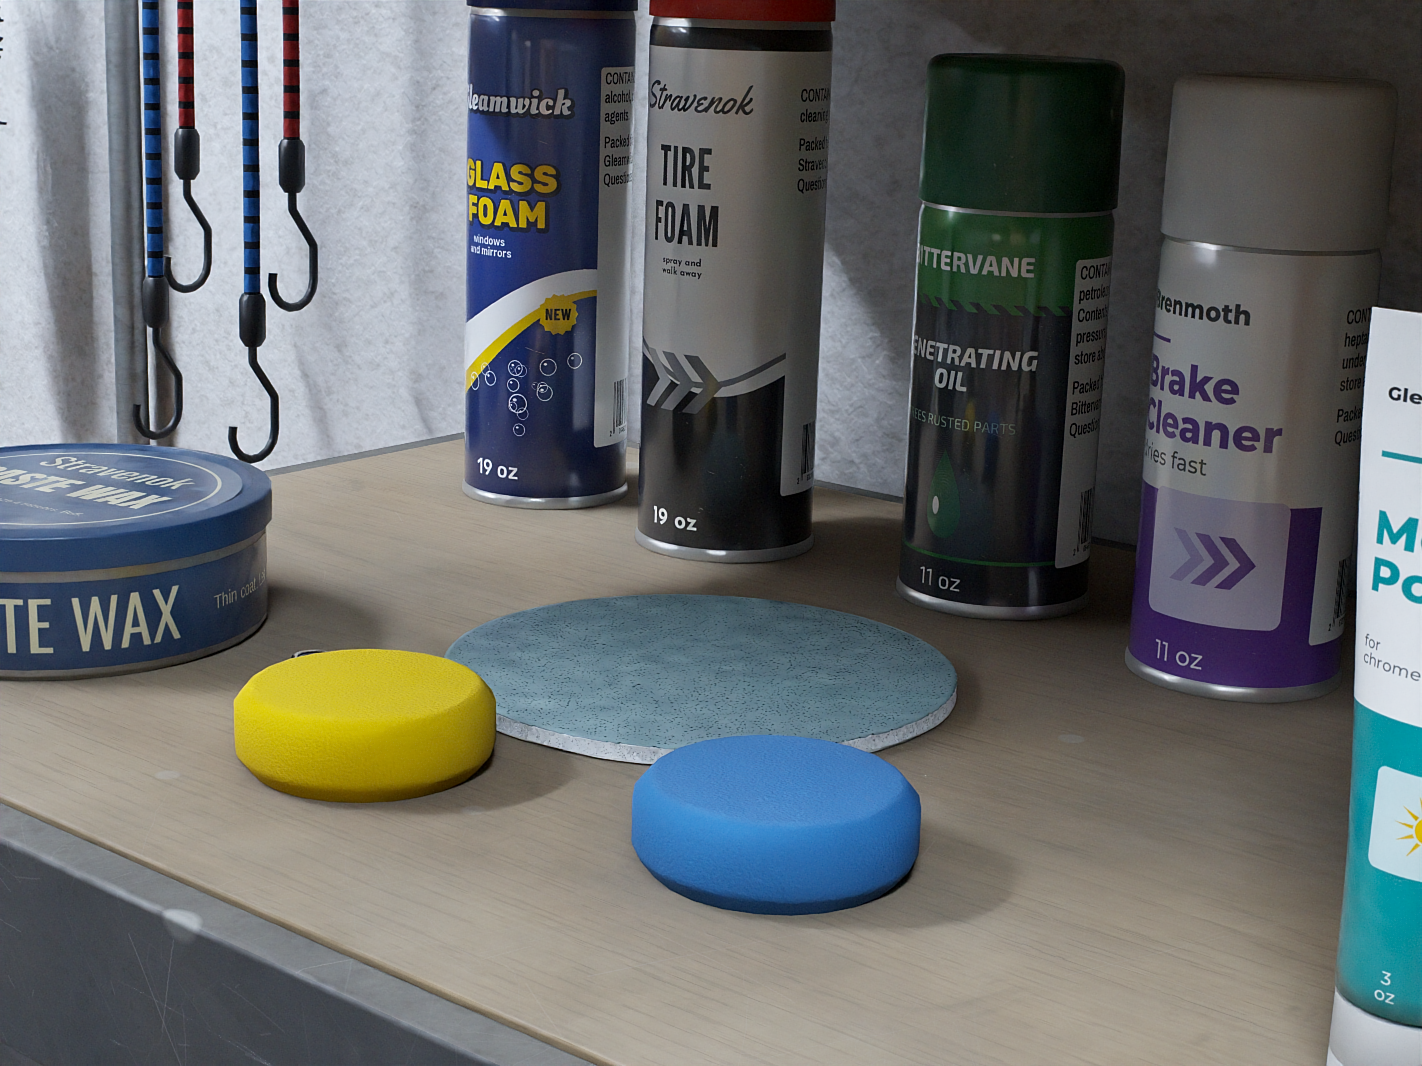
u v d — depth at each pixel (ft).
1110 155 2.321
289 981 1.529
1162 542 2.170
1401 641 1.309
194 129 3.598
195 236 3.912
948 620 2.393
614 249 2.783
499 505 2.828
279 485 2.899
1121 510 2.830
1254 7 2.600
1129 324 2.777
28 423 4.338
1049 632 2.361
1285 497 2.103
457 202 3.486
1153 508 2.181
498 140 2.721
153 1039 1.648
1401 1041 1.327
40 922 1.720
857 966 1.553
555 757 1.942
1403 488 1.313
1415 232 2.524
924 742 2.011
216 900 1.633
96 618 2.090
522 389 2.783
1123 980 1.544
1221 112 2.046
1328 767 1.979
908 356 2.996
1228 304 2.075
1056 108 2.269
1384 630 1.319
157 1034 1.644
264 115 3.741
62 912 1.697
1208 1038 1.462
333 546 2.609
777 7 2.445
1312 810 1.874
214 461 2.381
